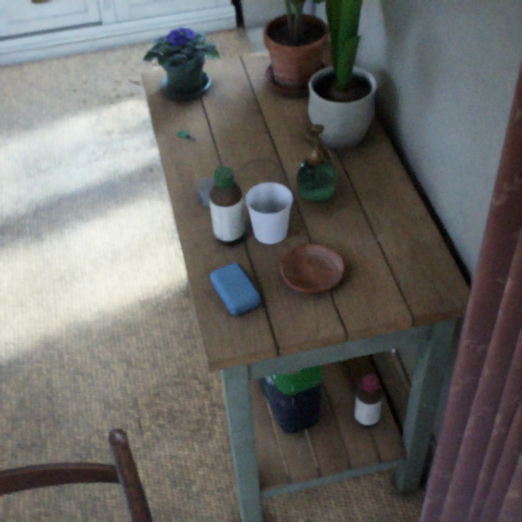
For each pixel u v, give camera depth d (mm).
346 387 2009
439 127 1510
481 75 1288
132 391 2268
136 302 2486
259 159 1725
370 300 1453
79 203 2795
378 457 1894
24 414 2229
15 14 3249
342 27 1539
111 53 3411
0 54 3341
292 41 1821
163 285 2529
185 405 2231
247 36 3462
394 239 1553
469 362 1210
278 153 1736
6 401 2260
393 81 1715
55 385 2290
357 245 1546
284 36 1838
